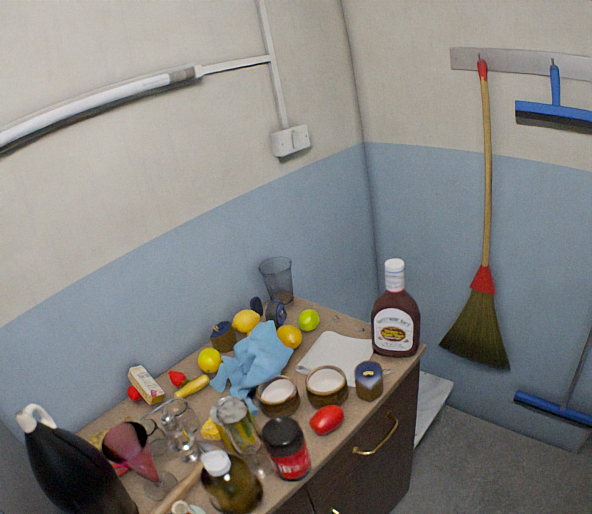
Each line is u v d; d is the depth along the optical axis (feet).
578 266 3.231
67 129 2.183
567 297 3.460
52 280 2.361
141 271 2.887
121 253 2.728
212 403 2.826
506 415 4.772
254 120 3.304
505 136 3.247
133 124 2.533
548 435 4.313
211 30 2.728
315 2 3.397
